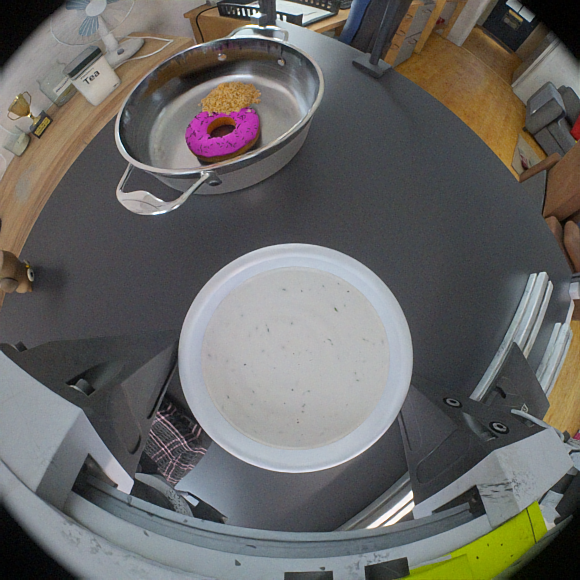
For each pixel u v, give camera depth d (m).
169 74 0.248
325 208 0.300
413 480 0.059
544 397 0.240
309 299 0.088
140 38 0.353
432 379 0.286
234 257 0.292
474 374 0.287
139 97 0.234
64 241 0.287
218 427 0.077
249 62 0.278
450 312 0.294
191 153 0.300
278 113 0.308
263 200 0.299
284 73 0.281
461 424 0.053
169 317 0.284
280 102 0.310
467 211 0.307
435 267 0.298
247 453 0.073
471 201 0.309
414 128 0.316
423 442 0.064
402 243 0.299
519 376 0.242
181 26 0.521
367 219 0.300
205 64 0.267
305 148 0.306
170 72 0.246
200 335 0.085
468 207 0.308
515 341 0.263
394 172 0.307
